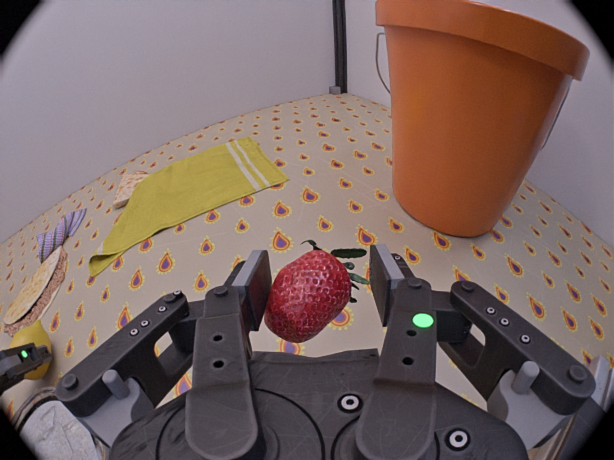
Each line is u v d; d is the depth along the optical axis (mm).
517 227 309
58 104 349
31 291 244
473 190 239
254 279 99
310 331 104
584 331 168
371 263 120
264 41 572
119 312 250
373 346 219
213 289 87
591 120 217
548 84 123
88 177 508
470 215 267
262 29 543
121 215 363
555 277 234
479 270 265
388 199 368
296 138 531
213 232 341
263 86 665
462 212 268
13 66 221
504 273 255
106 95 425
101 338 221
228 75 588
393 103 273
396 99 258
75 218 398
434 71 180
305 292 106
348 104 697
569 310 195
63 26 251
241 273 100
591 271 224
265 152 494
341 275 113
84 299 260
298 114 646
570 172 296
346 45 672
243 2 462
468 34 125
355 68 704
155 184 401
